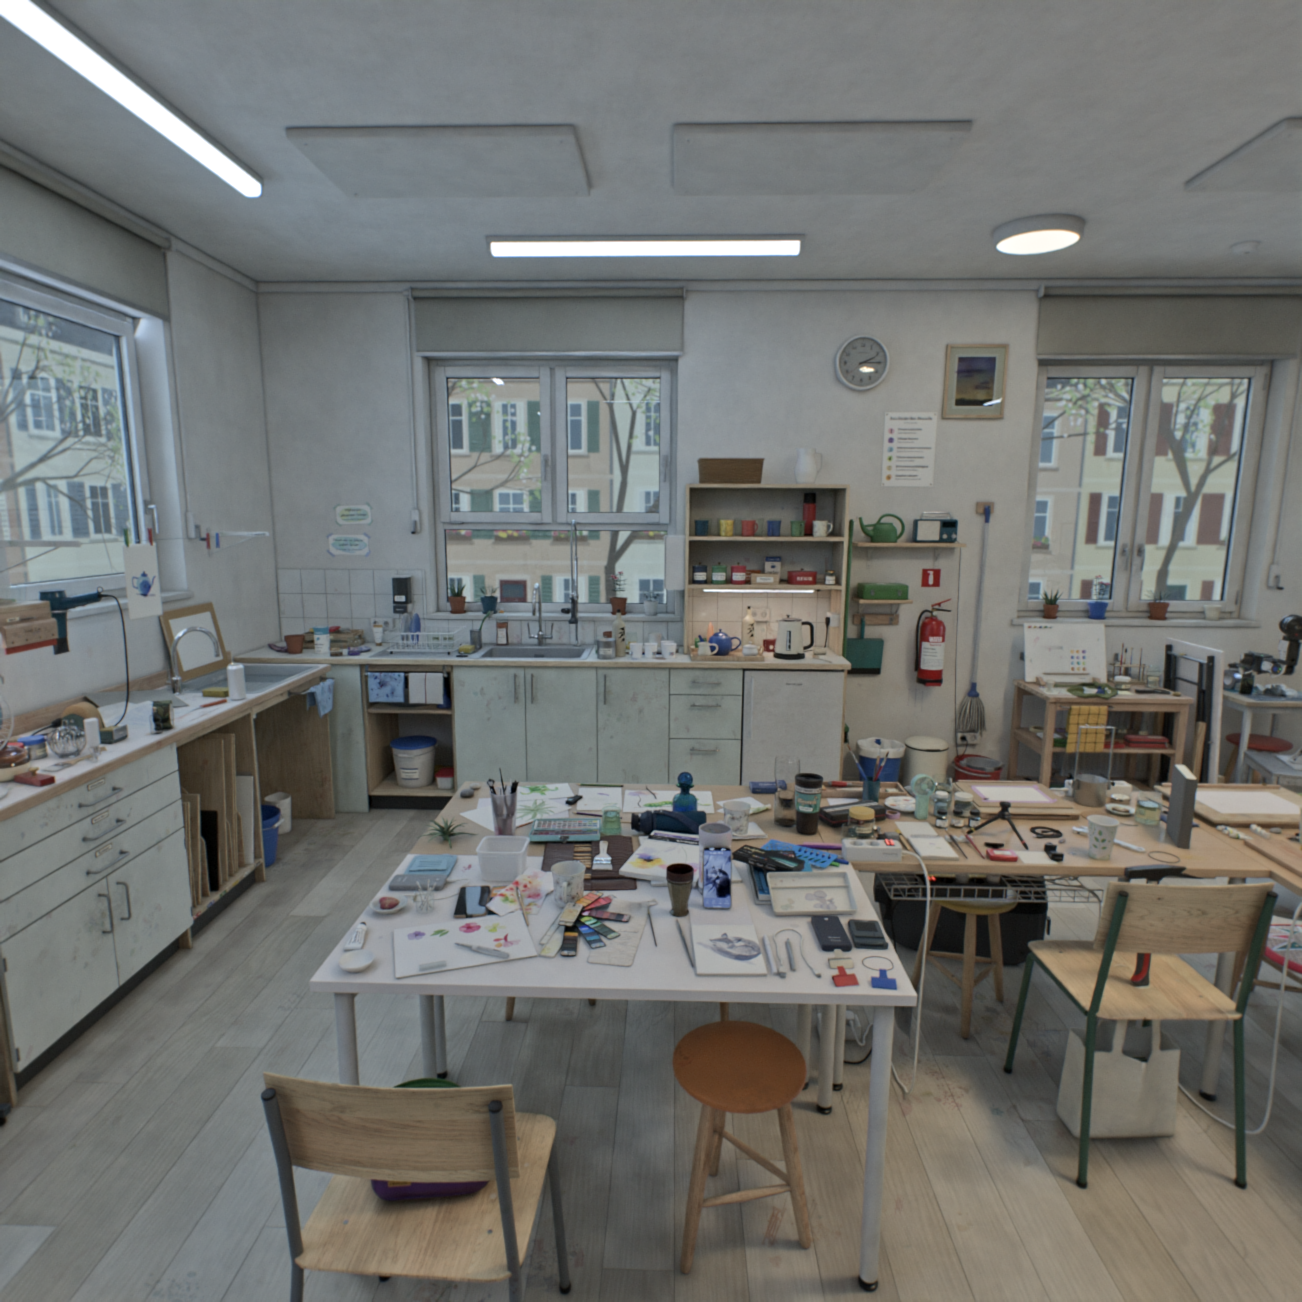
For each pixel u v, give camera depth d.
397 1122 1.299
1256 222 3.719
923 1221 2.017
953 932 3.200
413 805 4.787
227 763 3.626
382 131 2.838
